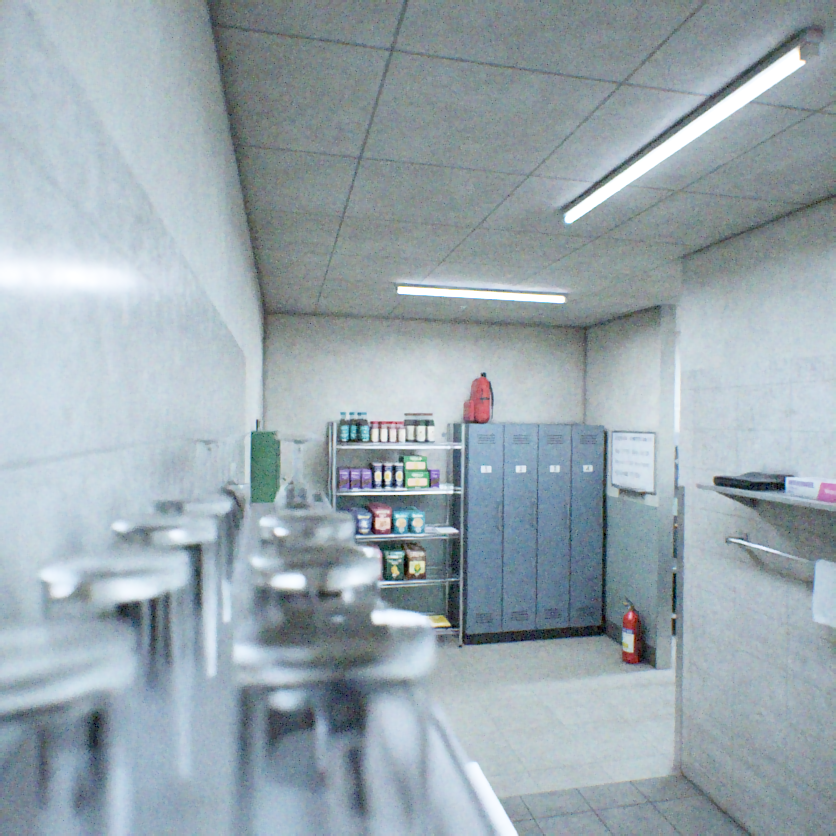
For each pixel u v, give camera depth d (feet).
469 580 15.923
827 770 7.563
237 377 7.130
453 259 10.703
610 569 16.731
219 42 4.576
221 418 5.336
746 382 8.947
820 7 4.121
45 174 1.377
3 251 1.175
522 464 16.219
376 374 16.856
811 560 7.526
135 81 2.189
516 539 16.199
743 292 9.023
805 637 7.899
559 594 16.481
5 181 1.181
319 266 11.299
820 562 7.370
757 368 8.742
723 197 7.618
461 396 17.393
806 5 4.102
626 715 12.312
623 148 6.280
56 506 1.463
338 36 4.489
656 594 14.666
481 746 11.085
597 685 13.696
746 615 8.905
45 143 1.376
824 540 7.635
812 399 7.828
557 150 6.343
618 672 14.417
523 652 15.596
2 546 1.183
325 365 16.550
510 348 17.704
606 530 16.957
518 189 7.426
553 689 13.468
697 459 9.990
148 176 2.410
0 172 1.160
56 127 1.441
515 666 14.704
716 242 9.525
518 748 11.030
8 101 1.191
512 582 16.184
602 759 10.701
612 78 5.001
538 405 17.908
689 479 10.182
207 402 4.345
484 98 5.333
